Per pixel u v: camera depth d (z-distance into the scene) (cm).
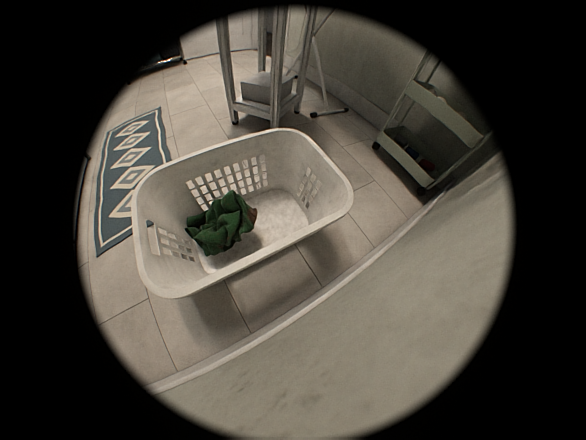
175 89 110.8
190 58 155.9
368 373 9.2
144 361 36.9
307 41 61.3
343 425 5.9
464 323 7.1
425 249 25.1
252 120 94.2
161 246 36.8
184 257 54.7
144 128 83.3
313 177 78.3
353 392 8.2
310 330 25.9
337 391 9.1
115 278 46.4
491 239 11.5
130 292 45.7
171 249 40.7
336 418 6.7
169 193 44.8
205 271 53.3
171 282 31.7
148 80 123.8
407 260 27.2
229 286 52.9
